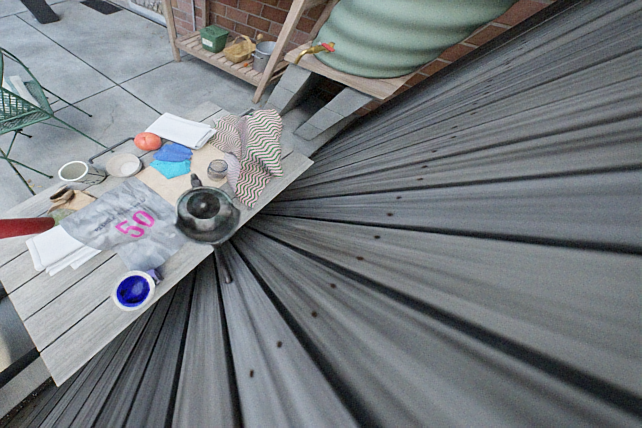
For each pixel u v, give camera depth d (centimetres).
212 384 20.3
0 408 63.4
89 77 153.7
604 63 22.6
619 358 7.8
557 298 10.2
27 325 34.6
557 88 24.4
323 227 33.6
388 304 15.5
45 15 194.0
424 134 39.0
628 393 7.5
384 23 53.9
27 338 72.4
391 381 11.6
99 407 31.5
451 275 14.3
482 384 9.4
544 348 9.1
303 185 70.7
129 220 40.2
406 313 14.1
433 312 14.1
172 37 139.6
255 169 45.7
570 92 22.3
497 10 47.1
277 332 20.4
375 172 40.3
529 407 8.2
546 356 9.2
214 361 23.0
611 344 8.2
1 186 104.7
